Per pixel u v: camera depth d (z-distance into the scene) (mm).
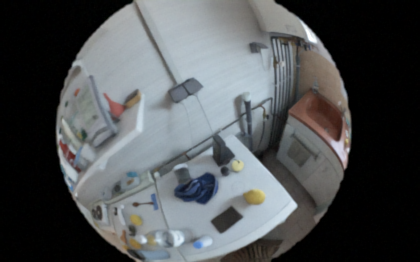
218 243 312
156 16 250
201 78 516
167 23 296
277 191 393
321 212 271
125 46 281
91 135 206
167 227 425
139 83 405
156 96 474
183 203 509
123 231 380
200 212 452
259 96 760
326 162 430
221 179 543
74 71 153
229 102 674
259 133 1058
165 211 495
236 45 471
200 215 441
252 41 481
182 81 475
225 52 478
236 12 334
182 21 312
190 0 234
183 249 311
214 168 600
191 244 331
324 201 364
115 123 303
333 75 310
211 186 513
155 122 543
